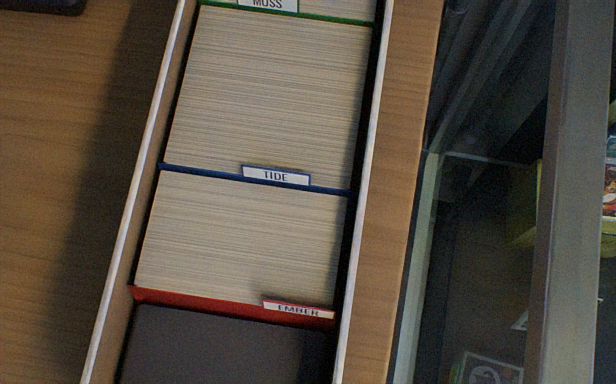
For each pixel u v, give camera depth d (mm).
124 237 254
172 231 267
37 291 325
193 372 261
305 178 267
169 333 266
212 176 279
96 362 243
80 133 351
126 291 266
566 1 335
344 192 273
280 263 263
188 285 260
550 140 318
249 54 292
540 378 272
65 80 361
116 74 362
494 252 839
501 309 816
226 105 285
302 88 287
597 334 807
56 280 327
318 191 276
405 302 823
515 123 756
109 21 373
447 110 745
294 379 260
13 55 366
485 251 839
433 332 808
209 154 278
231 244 265
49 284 326
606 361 797
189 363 262
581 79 342
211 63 291
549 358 274
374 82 284
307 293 259
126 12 374
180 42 290
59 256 330
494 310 816
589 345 276
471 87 677
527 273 830
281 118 283
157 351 264
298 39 295
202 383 260
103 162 346
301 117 283
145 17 373
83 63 364
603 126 307
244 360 263
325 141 279
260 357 263
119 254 252
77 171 344
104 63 364
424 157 846
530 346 291
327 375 309
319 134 280
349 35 295
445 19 580
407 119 354
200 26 297
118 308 259
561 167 301
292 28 296
